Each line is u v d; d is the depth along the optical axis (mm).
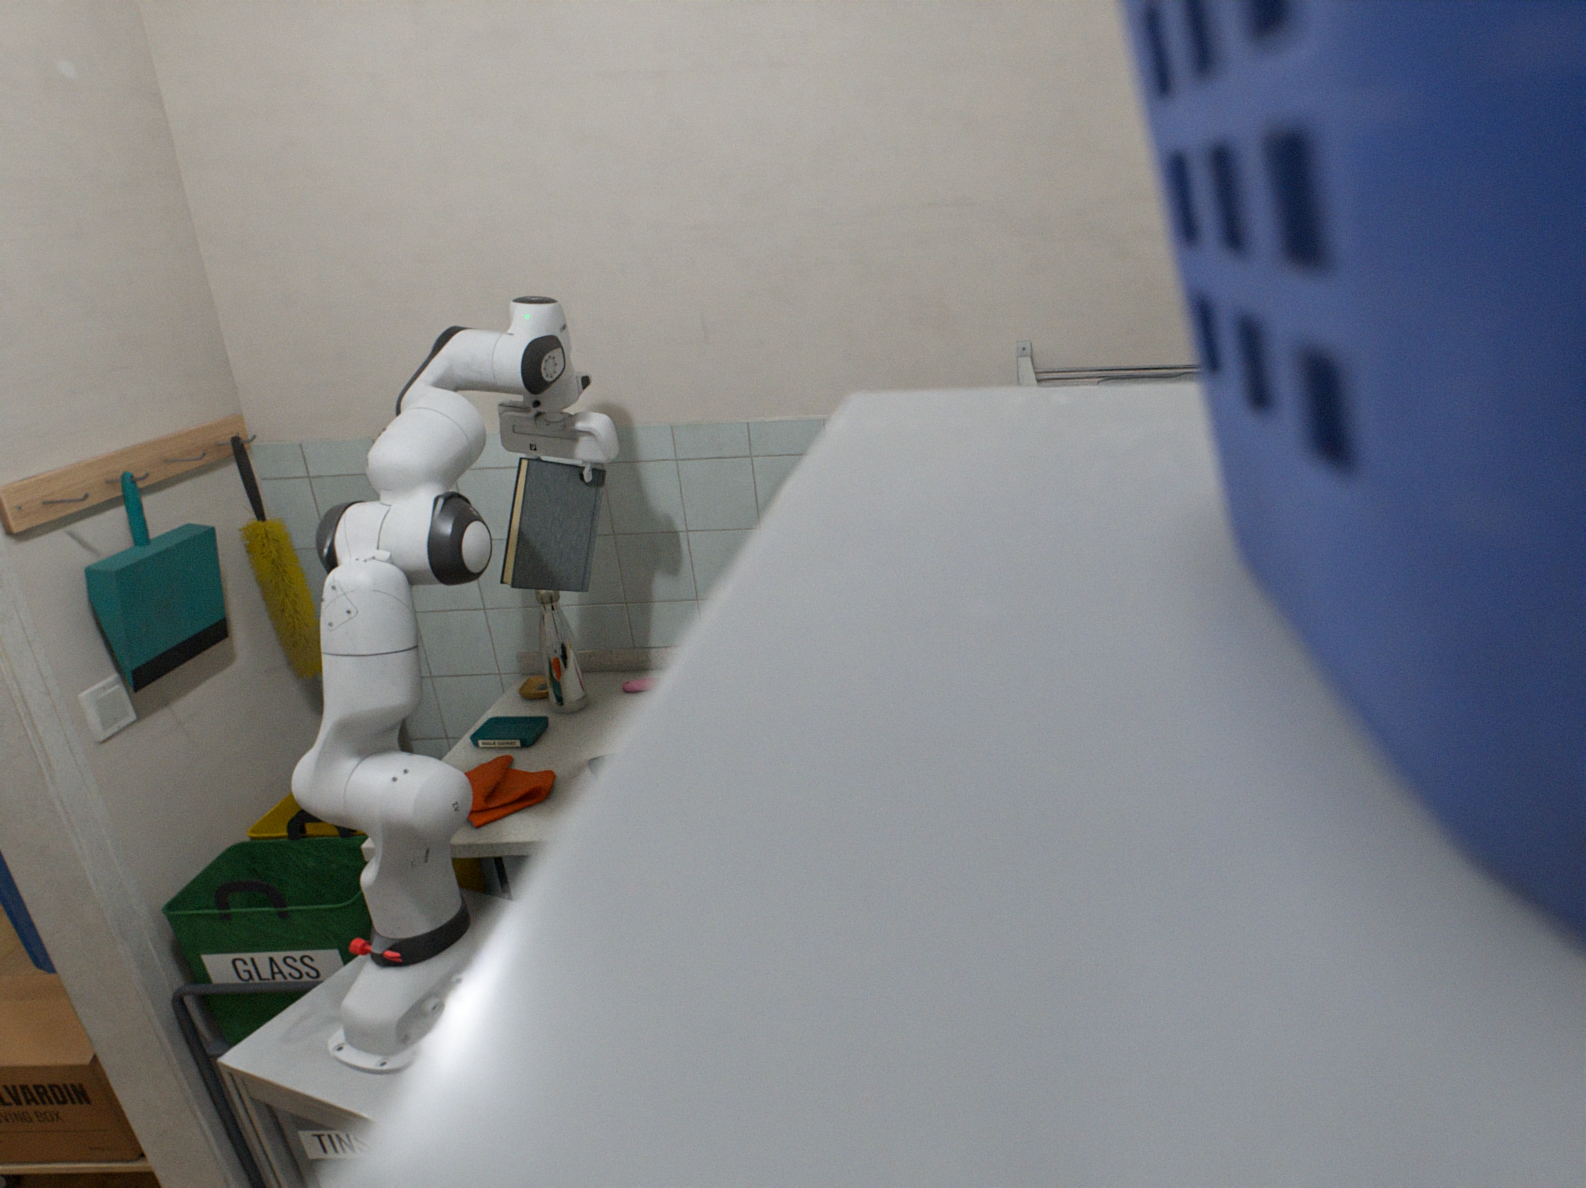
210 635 1823
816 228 1965
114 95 1686
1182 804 131
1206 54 243
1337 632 140
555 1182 80
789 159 1919
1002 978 102
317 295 1935
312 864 1887
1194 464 293
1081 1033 95
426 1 1777
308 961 1722
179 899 1712
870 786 136
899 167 1938
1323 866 118
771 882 117
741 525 2156
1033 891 115
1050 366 2089
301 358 1973
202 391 1890
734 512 2145
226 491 1948
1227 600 195
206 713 1871
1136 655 173
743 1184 80
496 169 1884
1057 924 109
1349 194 95
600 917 111
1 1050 1869
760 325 2020
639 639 2227
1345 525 123
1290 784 135
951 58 1878
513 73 1830
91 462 1611
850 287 2008
